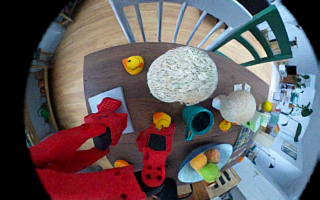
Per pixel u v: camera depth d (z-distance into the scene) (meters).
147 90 0.202
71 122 0.677
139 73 0.183
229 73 0.232
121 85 0.181
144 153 0.078
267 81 1.346
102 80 0.161
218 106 0.229
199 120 0.252
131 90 0.192
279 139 1.344
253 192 0.632
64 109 0.565
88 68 0.133
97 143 0.076
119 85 0.180
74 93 0.592
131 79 0.183
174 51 0.081
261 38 0.146
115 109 0.171
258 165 1.408
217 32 0.753
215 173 0.189
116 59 0.154
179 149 0.288
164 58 0.085
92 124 0.069
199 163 0.232
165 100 0.121
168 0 0.071
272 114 1.390
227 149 0.269
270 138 0.286
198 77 0.084
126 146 0.241
